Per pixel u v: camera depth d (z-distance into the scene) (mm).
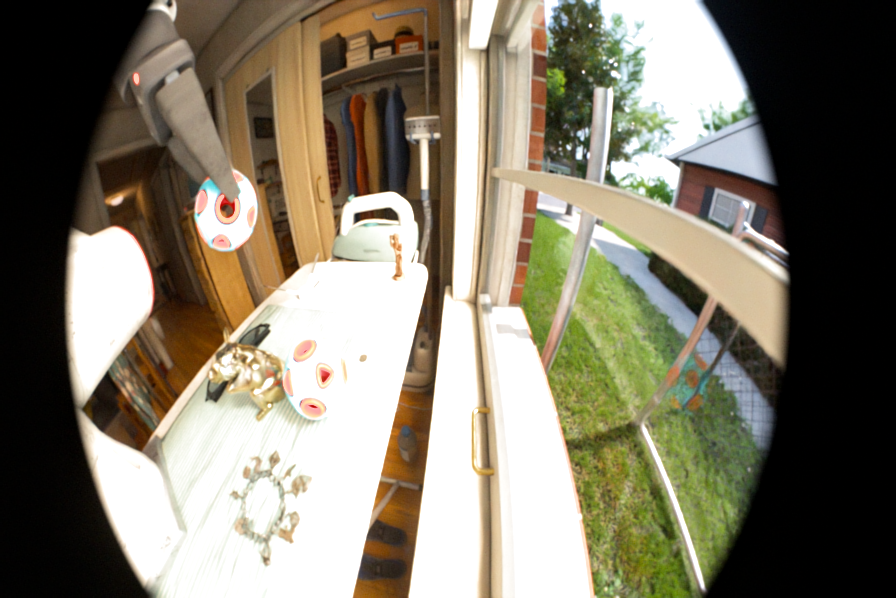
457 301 667
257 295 1564
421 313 1824
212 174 78
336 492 116
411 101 1338
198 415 126
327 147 1395
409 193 1330
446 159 881
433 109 1051
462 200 522
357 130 1105
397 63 1017
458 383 423
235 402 155
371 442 151
